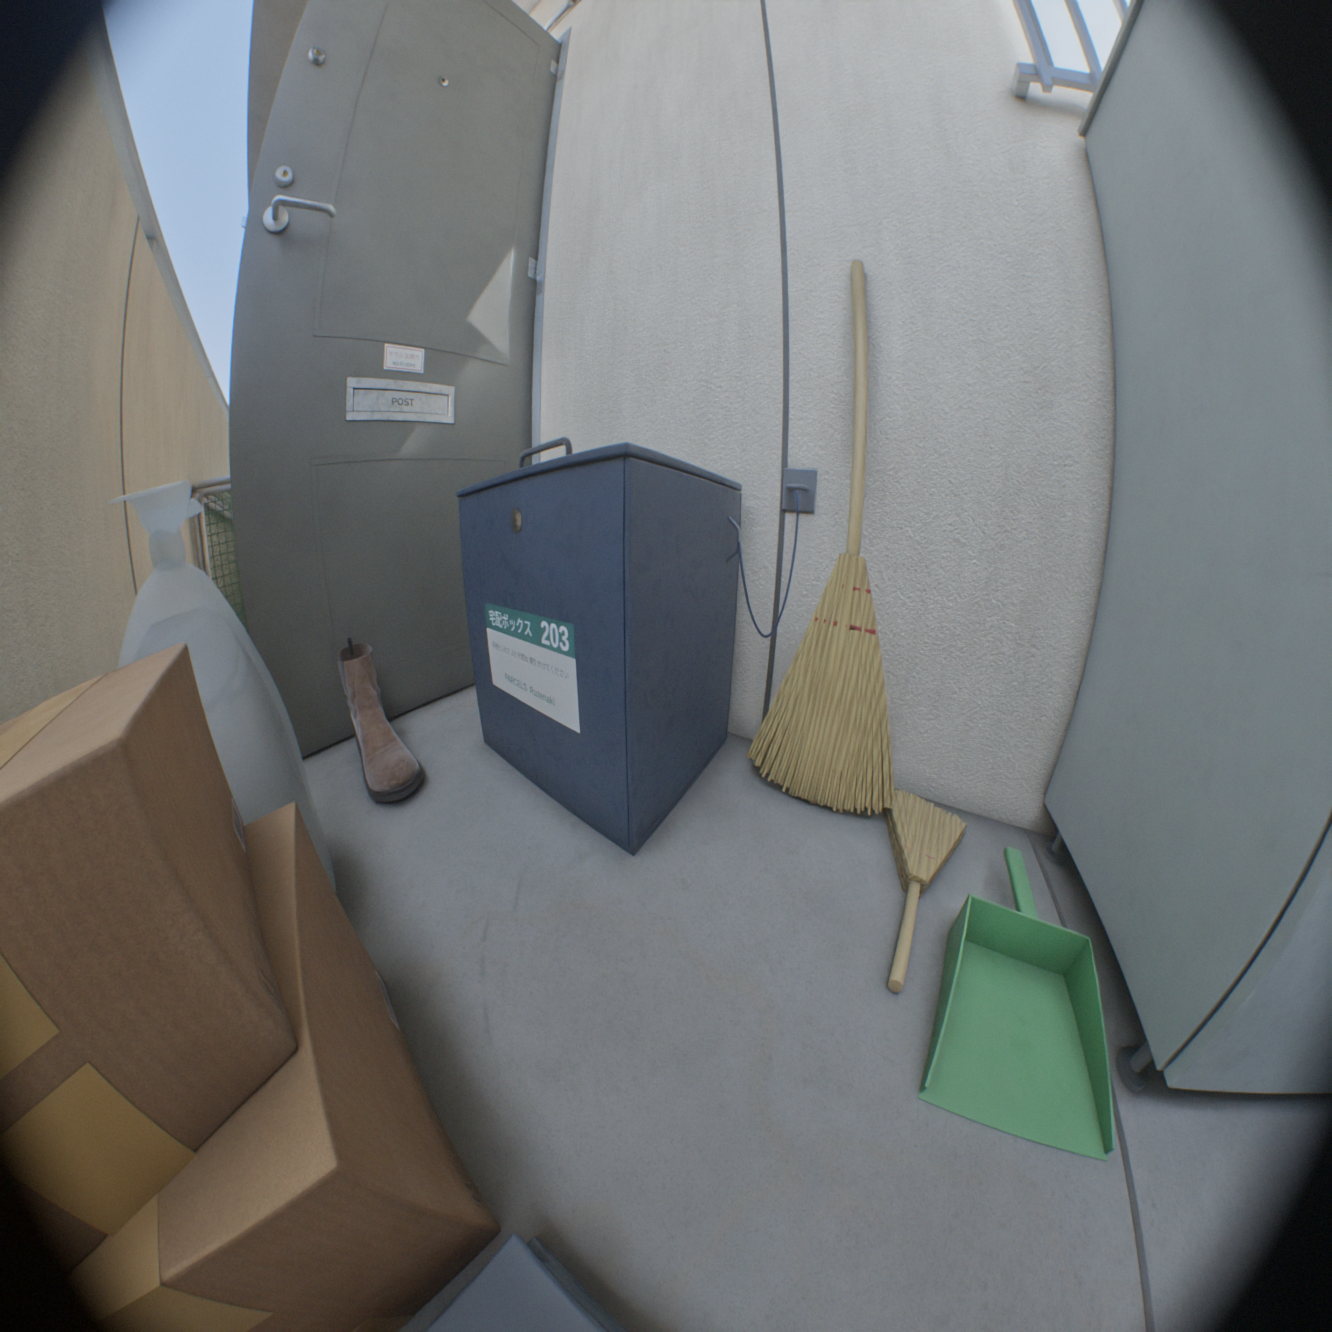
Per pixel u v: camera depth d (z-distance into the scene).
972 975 0.231
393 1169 0.062
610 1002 0.272
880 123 0.243
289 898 0.110
